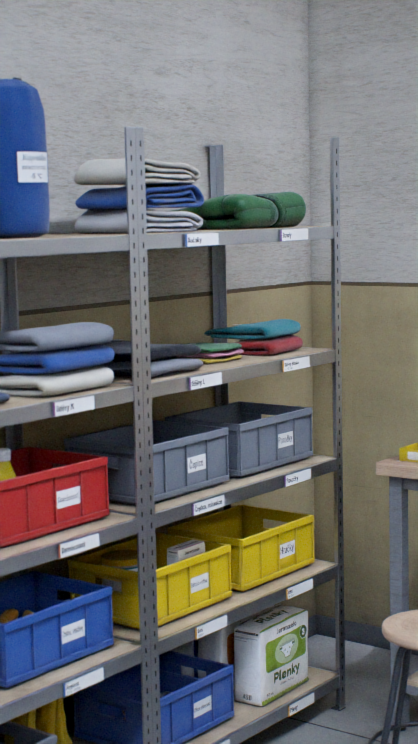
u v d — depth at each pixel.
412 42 4.713
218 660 4.251
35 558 3.263
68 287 4.028
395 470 4.129
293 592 4.180
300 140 4.974
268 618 4.269
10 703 3.230
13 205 3.324
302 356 4.154
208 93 4.517
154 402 4.384
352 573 5.123
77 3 3.989
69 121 3.990
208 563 3.951
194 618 3.860
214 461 3.946
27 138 3.324
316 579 4.294
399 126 4.782
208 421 4.102
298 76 4.939
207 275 4.571
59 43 3.938
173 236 3.615
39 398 3.329
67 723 4.085
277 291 4.912
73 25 3.981
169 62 4.344
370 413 4.992
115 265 4.191
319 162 5.005
